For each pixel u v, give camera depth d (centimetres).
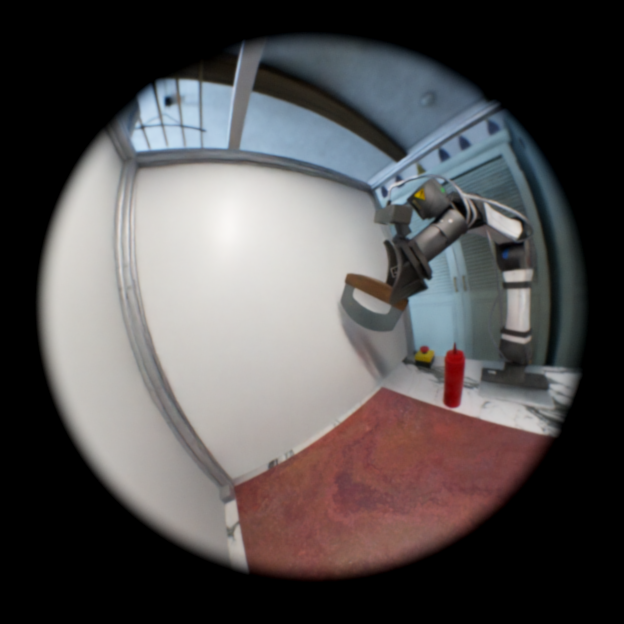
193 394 23.7
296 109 65.7
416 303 129.9
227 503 17.5
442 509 10.1
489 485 9.3
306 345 38.1
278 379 33.6
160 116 29.0
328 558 7.9
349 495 18.3
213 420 24.8
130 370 14.8
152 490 7.4
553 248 33.9
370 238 56.1
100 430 6.2
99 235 11.5
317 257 41.8
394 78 41.8
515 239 18.7
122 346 14.6
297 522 14.3
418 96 52.0
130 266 17.3
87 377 7.2
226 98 44.9
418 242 21.7
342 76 43.7
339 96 58.4
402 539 8.3
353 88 52.2
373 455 26.0
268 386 32.2
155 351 20.7
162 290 22.4
